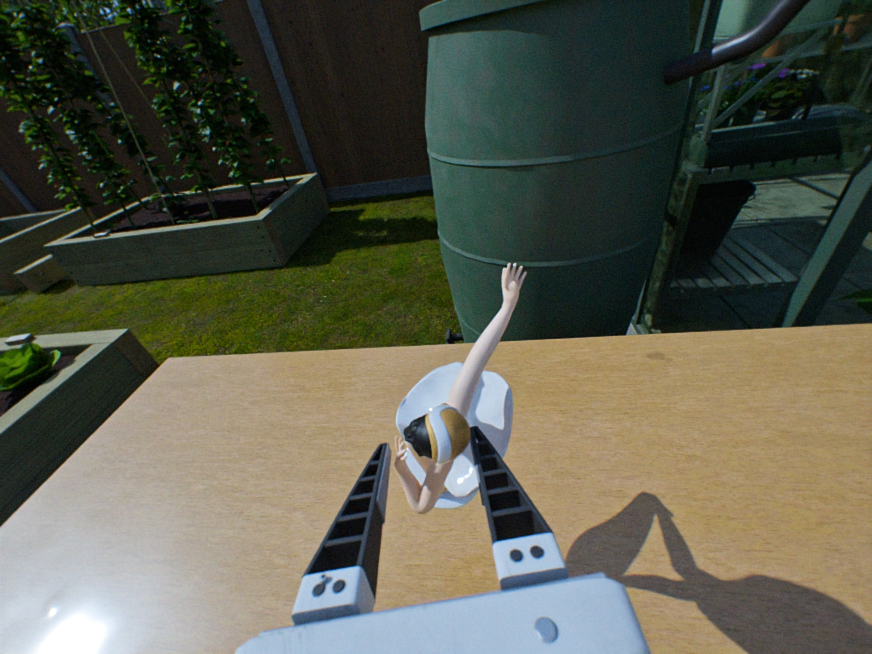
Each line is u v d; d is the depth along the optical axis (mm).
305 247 3158
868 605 317
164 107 2592
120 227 3300
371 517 146
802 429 450
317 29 3175
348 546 137
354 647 99
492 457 168
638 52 570
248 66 3390
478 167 698
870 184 555
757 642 309
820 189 2577
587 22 545
